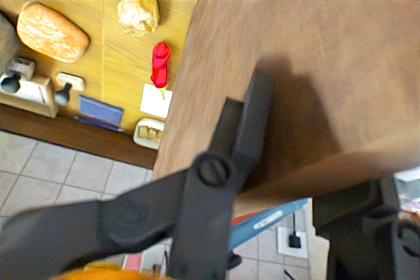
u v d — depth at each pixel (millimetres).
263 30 118
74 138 663
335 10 75
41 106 639
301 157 67
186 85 234
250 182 85
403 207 964
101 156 682
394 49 53
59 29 398
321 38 77
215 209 53
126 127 701
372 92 55
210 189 56
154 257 622
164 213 56
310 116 70
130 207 54
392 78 52
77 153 658
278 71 93
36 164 608
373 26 61
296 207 714
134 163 701
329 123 63
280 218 677
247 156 61
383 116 51
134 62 481
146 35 424
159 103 584
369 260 65
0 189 556
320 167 63
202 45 230
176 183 61
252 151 61
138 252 63
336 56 68
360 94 57
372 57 58
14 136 615
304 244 814
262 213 674
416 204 1705
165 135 243
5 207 545
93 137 685
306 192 79
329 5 79
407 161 55
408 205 1183
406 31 52
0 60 399
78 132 674
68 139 655
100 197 633
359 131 54
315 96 71
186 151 163
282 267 754
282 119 81
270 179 76
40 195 582
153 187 59
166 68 464
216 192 55
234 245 588
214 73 166
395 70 52
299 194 81
